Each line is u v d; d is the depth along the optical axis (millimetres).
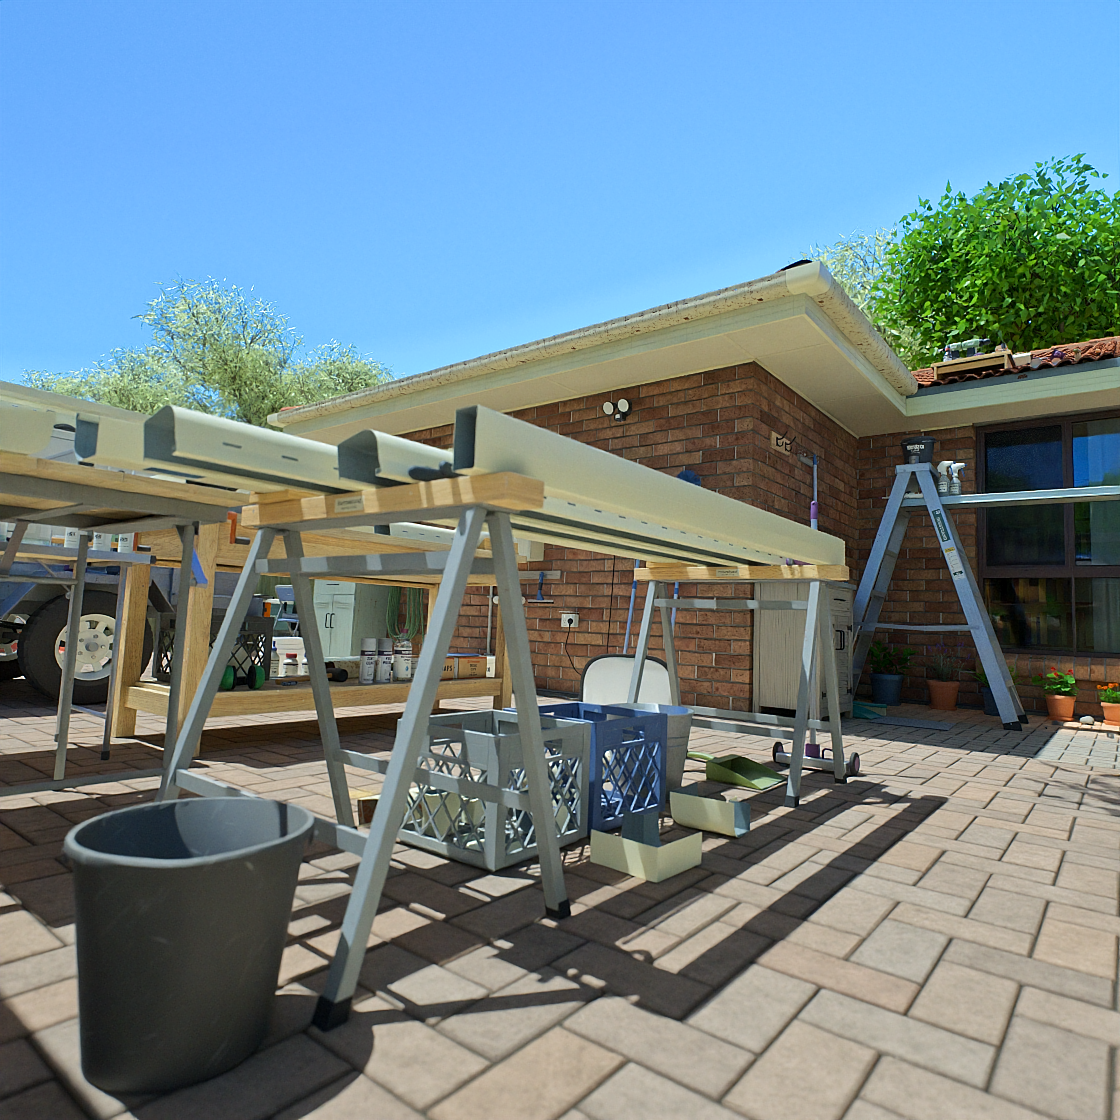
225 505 1766
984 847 1815
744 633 4309
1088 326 14023
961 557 4870
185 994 771
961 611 5503
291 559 1413
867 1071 865
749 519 1862
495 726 1928
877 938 1241
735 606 2533
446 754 2763
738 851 1700
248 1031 830
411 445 1235
